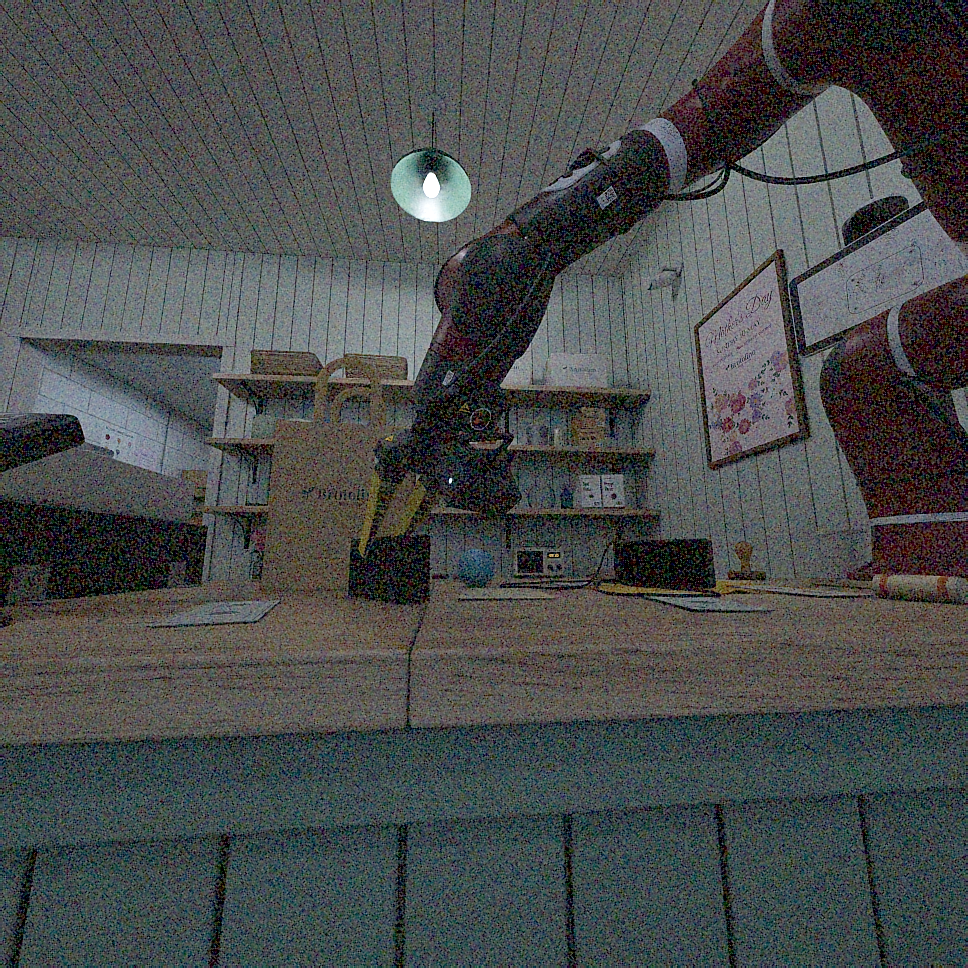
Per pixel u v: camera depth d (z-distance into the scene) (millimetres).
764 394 1386
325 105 1592
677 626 276
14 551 412
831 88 1169
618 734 224
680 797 221
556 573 2063
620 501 2108
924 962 226
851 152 1108
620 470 2340
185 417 5068
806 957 221
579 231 490
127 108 1600
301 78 1503
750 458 1458
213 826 198
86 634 253
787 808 233
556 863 217
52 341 2167
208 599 465
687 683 218
